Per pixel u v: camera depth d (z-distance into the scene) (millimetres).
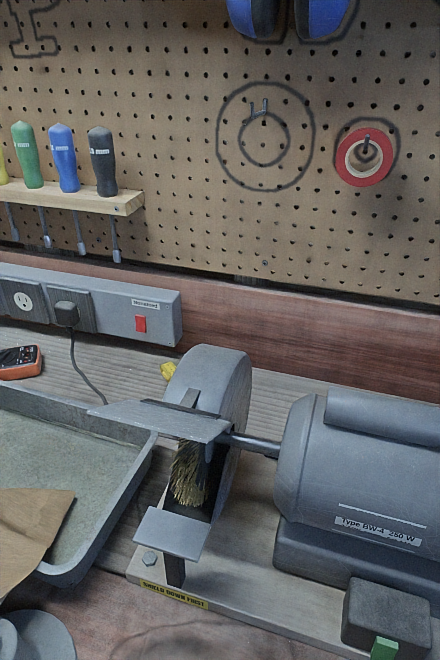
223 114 566
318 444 389
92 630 437
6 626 372
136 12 533
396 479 368
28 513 501
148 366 776
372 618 387
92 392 721
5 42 601
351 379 731
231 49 524
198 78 552
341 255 619
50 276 779
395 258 598
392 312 646
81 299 752
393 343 672
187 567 468
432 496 360
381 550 427
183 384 403
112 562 493
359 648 404
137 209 678
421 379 691
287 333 721
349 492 376
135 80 576
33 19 573
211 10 508
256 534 499
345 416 381
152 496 561
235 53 524
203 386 400
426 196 545
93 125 626
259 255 657
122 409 689
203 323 762
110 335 847
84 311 765
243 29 458
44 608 454
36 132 659
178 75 557
